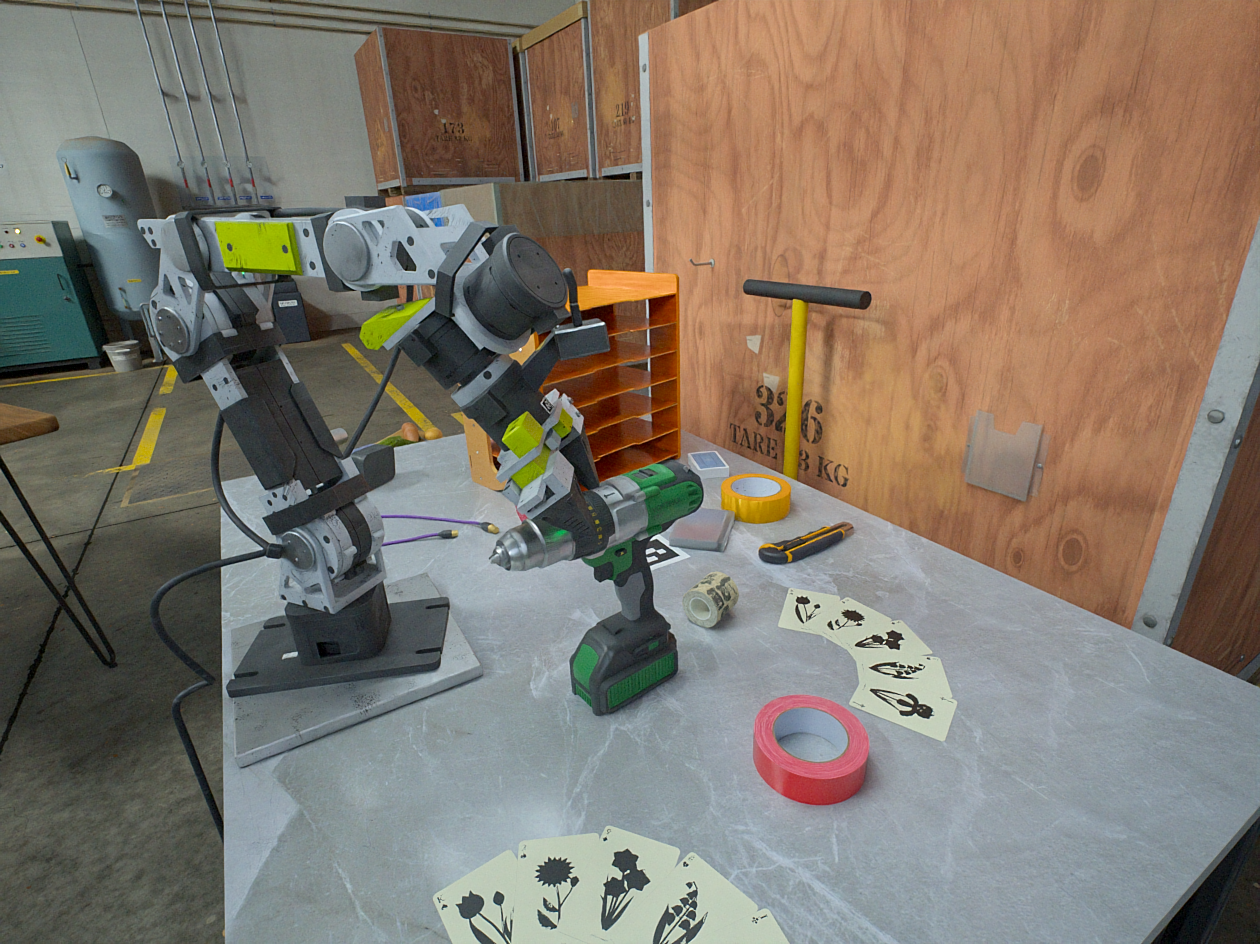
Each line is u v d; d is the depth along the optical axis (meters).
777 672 0.683
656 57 1.424
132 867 1.286
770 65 1.167
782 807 0.531
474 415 0.516
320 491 0.667
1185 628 0.891
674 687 0.667
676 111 1.410
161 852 1.314
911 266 1.026
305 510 0.608
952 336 0.995
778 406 1.356
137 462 3.476
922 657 0.696
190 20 5.895
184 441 3.786
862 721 0.615
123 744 1.592
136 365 5.680
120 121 5.942
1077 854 0.484
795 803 0.534
